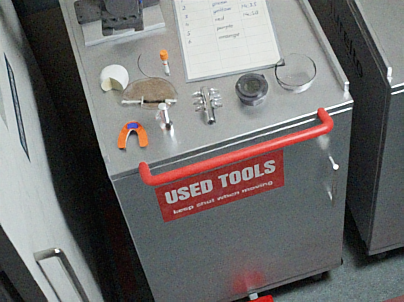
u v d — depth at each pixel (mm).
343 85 1879
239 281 2446
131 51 2015
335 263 2544
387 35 1966
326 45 1930
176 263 2247
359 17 1990
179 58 1989
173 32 2033
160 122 1862
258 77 1893
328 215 2278
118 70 1934
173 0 2084
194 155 1871
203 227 2135
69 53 2513
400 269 2691
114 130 1898
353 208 2610
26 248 1398
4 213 1292
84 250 2285
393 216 2403
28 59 2232
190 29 2028
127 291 2740
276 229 2256
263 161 1967
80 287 1573
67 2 2118
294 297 2675
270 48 1974
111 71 1932
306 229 2306
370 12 2008
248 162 1952
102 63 2004
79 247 2185
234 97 1915
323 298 2664
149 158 1850
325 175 2102
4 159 1427
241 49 1981
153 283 2301
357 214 2577
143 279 2758
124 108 1928
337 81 1911
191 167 1797
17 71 1932
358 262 2717
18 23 2236
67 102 2689
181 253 2211
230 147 1883
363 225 2534
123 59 2004
